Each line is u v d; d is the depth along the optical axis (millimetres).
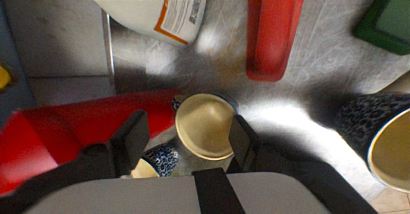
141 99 152
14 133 67
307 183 61
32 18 111
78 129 88
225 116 209
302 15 137
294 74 159
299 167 66
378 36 105
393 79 122
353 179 168
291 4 81
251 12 127
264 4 87
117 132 64
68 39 142
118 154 61
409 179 87
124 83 213
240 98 196
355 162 161
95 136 96
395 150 111
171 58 220
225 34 175
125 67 206
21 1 101
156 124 160
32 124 70
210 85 208
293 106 171
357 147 101
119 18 100
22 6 102
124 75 209
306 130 174
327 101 154
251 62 143
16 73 88
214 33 180
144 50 231
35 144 68
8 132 67
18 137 66
